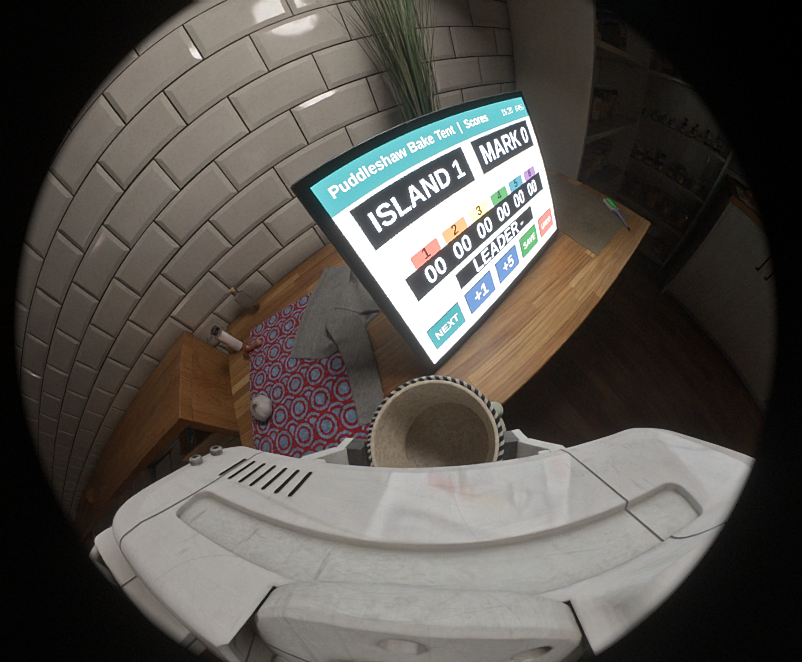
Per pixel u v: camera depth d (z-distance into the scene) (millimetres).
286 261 586
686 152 464
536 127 534
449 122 203
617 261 334
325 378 399
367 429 333
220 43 135
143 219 273
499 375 320
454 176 236
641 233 339
